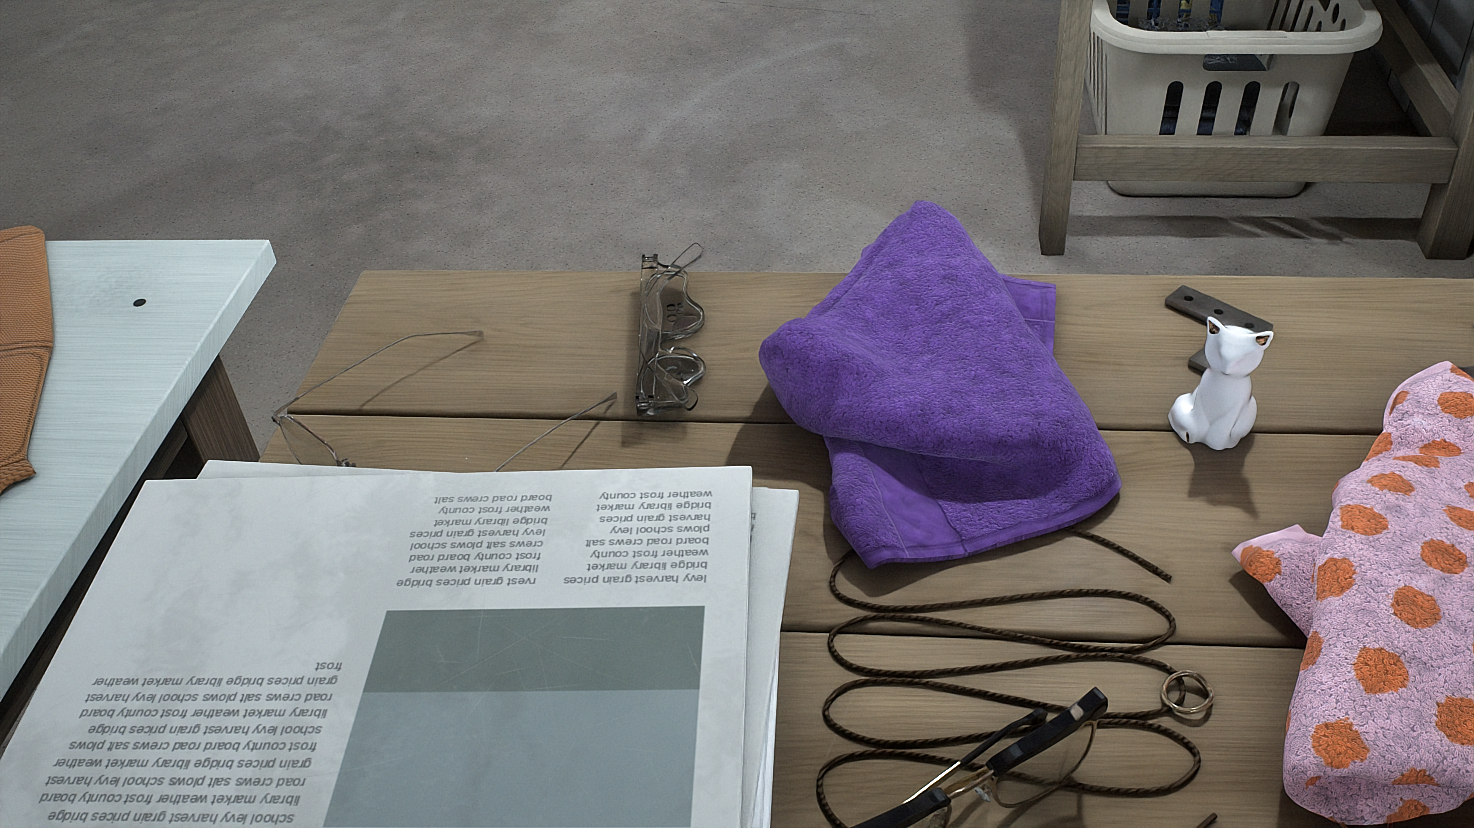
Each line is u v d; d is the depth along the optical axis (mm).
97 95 2884
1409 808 494
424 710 485
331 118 2716
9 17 3279
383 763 468
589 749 467
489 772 462
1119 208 2270
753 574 533
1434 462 600
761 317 786
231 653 511
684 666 493
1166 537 631
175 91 2869
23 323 788
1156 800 523
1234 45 2025
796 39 2860
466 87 2783
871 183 2382
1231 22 2616
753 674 495
